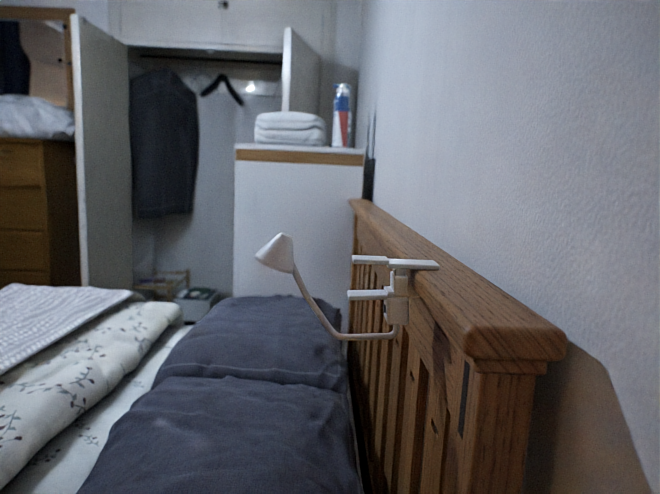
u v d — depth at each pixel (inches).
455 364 19.07
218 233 147.33
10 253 103.22
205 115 141.30
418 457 27.28
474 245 25.41
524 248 19.28
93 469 30.49
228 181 144.71
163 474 27.76
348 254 74.11
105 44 102.64
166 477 27.46
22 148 99.55
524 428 15.46
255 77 139.78
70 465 37.47
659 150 11.83
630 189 12.87
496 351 14.08
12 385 43.33
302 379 45.57
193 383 40.48
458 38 30.18
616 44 13.76
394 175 53.71
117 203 112.24
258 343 49.60
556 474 16.06
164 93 127.41
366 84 93.88
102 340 54.66
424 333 24.61
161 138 128.48
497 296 17.75
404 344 31.97
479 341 14.01
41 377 44.98
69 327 54.24
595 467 13.90
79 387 43.51
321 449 31.24
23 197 101.26
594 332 14.23
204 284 149.96
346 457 31.25
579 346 15.00
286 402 36.08
